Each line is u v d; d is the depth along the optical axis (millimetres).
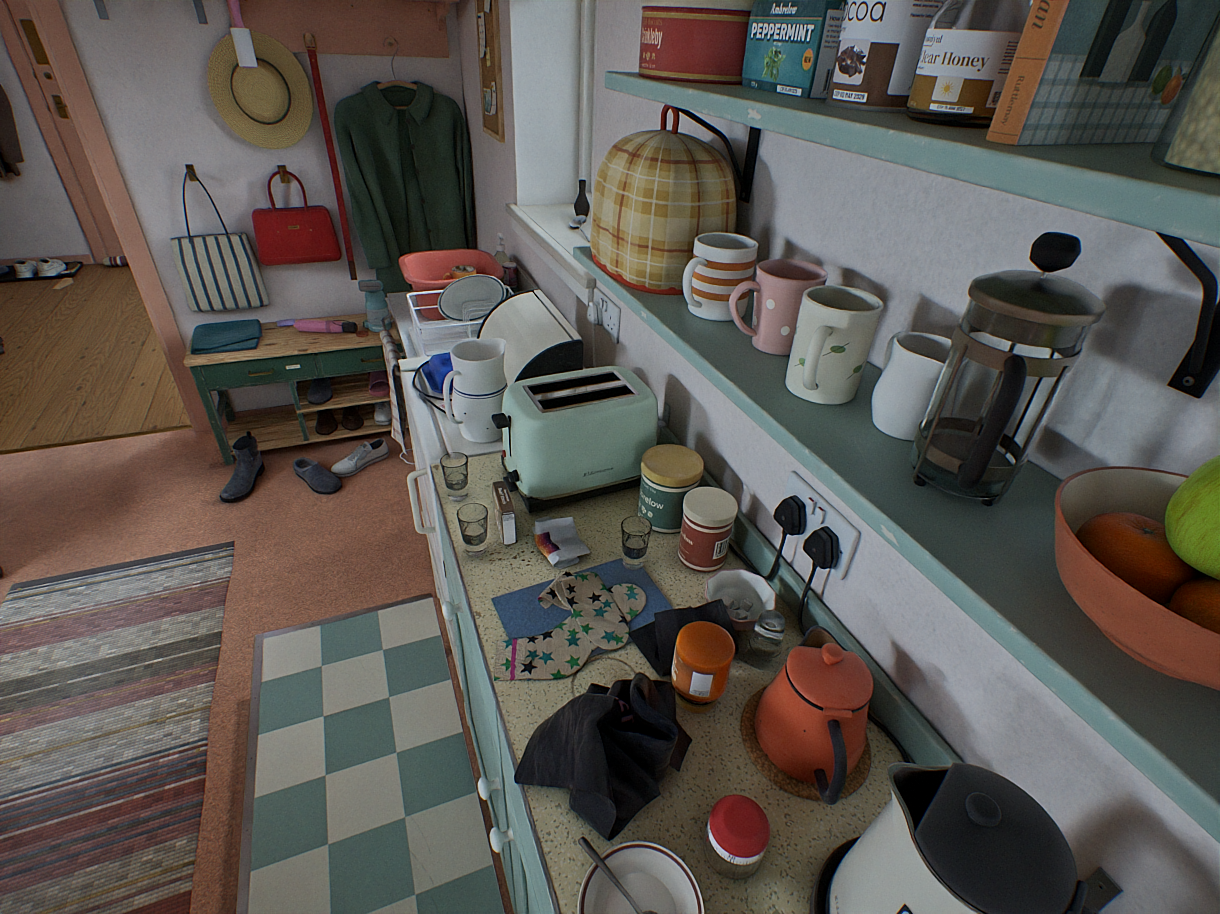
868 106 547
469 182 2700
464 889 1441
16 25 3922
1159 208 307
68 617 2017
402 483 2681
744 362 748
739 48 728
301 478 2671
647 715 716
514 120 1990
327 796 1597
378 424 2932
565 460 1117
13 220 4414
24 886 1403
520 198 2125
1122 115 425
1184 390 472
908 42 518
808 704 715
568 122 2053
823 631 799
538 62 1928
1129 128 434
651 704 769
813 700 708
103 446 2801
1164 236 360
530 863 813
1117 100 415
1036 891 471
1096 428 539
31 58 4023
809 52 613
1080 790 613
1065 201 346
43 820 1518
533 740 778
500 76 2027
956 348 494
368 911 1397
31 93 4095
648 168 861
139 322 3895
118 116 2245
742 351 773
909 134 431
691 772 772
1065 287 450
